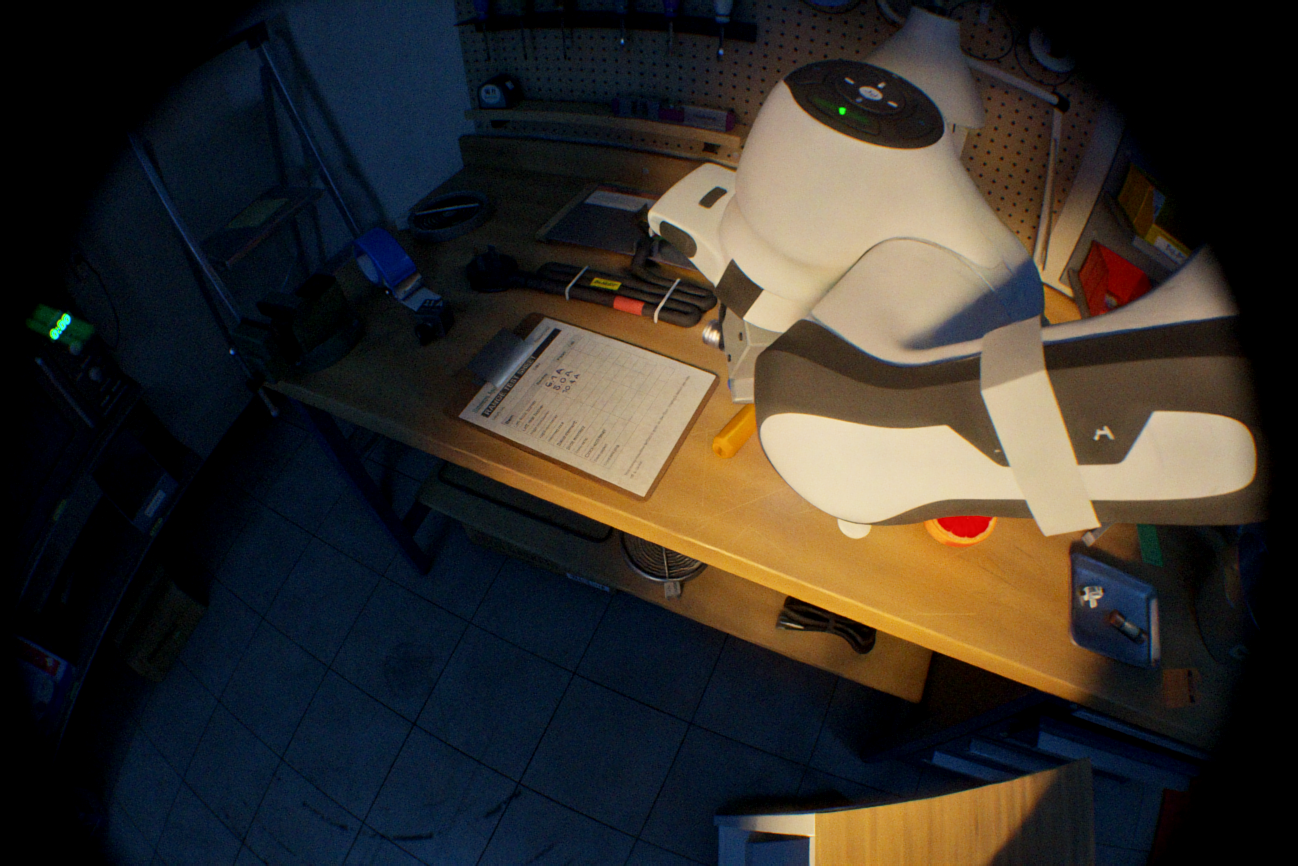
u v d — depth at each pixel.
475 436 0.732
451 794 1.306
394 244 0.842
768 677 1.455
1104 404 0.104
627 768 1.346
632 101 0.888
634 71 0.826
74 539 1.198
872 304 0.203
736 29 0.682
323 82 1.031
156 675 1.377
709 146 0.850
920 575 0.622
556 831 1.264
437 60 0.925
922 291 0.198
